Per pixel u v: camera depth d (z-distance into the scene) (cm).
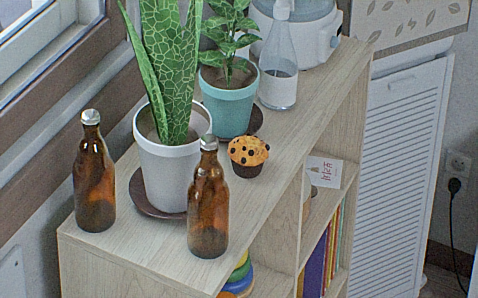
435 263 298.8
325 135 230.4
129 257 162.0
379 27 224.4
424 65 239.5
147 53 155.2
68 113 173.3
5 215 158.8
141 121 169.2
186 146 161.2
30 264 173.0
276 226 196.5
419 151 252.7
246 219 170.2
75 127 172.9
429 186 261.3
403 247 266.9
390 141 245.3
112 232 166.5
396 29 227.5
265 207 172.8
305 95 199.9
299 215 192.6
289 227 195.0
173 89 158.7
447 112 275.1
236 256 163.0
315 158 230.0
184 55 155.6
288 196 191.8
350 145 228.4
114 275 164.7
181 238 165.9
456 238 291.6
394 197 255.6
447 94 248.5
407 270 272.4
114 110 184.8
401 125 244.7
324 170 226.6
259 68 194.1
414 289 278.3
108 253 163.0
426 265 299.2
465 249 291.8
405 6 225.7
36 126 168.2
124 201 172.8
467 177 279.4
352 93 222.1
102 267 165.2
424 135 250.9
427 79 242.2
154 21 150.5
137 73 189.9
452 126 276.3
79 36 176.0
